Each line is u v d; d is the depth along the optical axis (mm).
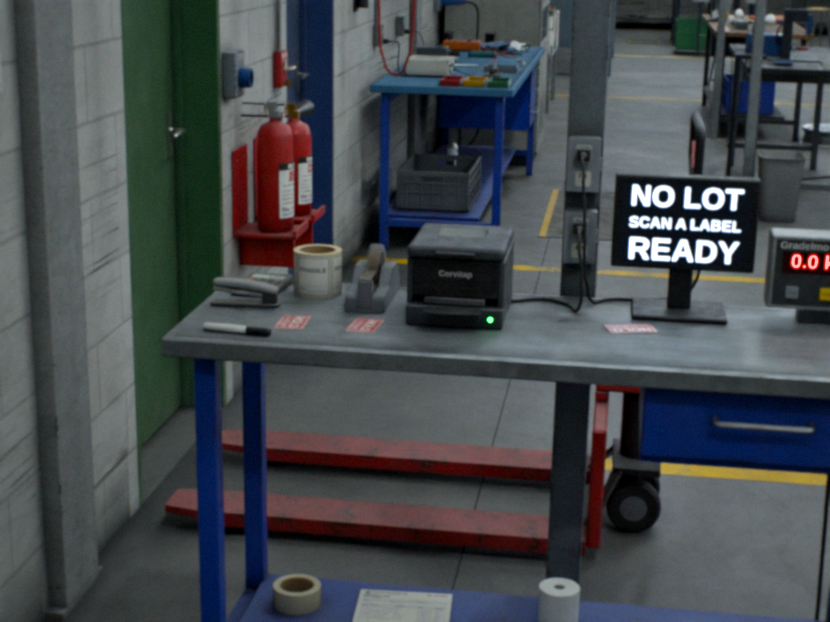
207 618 2960
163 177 4739
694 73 17103
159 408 4841
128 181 3950
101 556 3878
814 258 2883
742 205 2887
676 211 2912
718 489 4423
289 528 3987
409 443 4564
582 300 2955
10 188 3184
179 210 4893
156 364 4781
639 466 4025
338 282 3065
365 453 4471
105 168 3767
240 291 2975
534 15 9964
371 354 2691
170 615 3559
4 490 3245
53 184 3302
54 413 3401
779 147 10356
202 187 4870
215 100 4780
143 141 4519
